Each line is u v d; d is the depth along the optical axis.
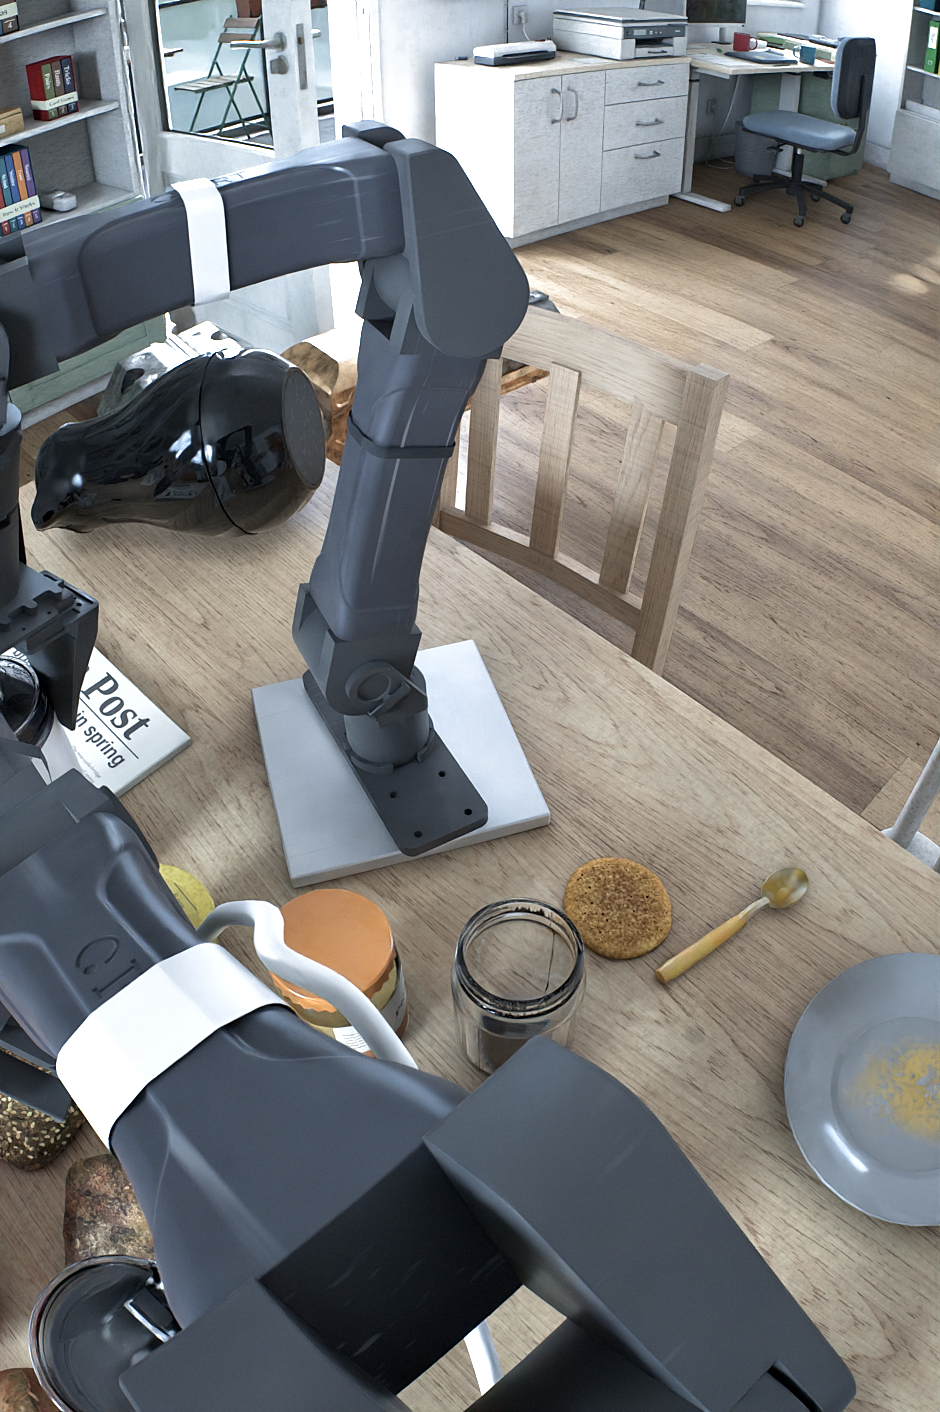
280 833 0.695
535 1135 0.131
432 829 0.684
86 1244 0.461
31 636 0.481
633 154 3.446
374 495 0.553
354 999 0.202
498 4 3.080
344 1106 0.151
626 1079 0.578
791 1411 0.134
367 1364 0.141
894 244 3.707
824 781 1.679
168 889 0.278
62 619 0.501
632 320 2.963
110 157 2.344
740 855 0.694
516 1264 0.154
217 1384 0.104
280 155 2.075
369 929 0.536
